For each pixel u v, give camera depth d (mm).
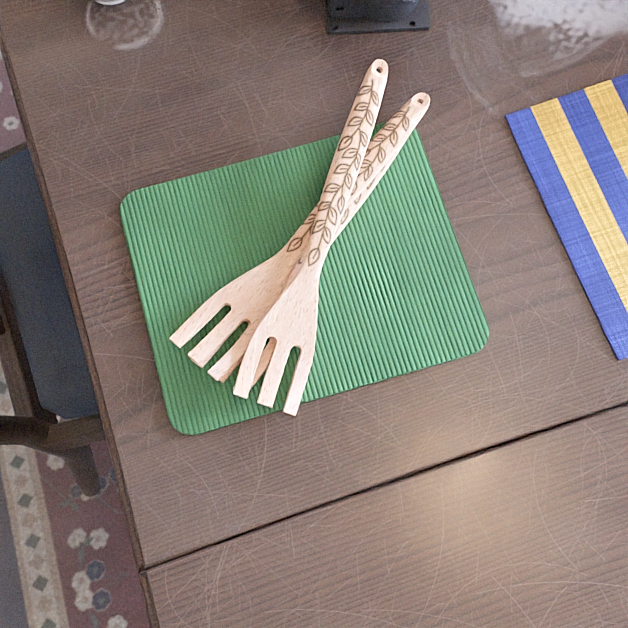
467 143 683
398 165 674
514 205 665
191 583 586
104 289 654
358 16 714
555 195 663
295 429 616
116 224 670
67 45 721
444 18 718
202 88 705
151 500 604
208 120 696
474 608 576
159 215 666
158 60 714
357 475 604
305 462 608
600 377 621
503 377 623
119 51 718
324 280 646
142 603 1296
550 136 679
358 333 632
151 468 611
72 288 664
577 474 601
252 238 658
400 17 711
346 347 629
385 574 584
